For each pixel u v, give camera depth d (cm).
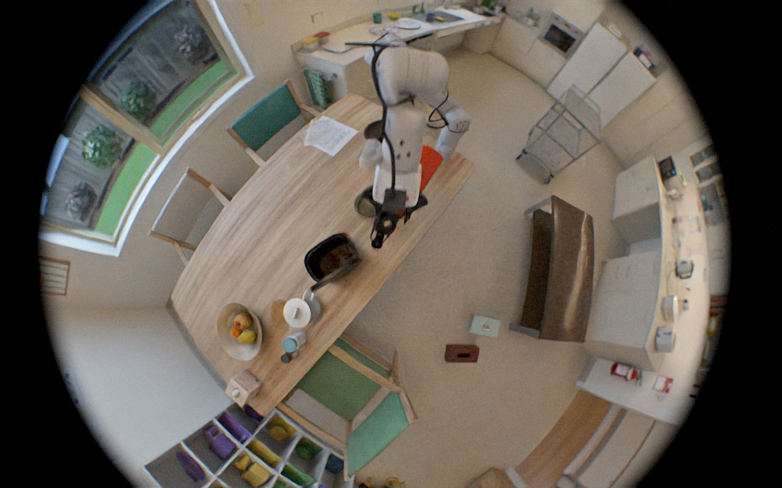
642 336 69.0
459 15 126.5
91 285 46.0
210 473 39.2
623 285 115.2
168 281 132.2
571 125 139.9
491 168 179.4
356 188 90.7
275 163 93.4
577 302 112.3
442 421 135.9
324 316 80.4
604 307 127.9
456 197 172.3
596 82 128.3
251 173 162.5
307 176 91.8
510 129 191.7
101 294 56.8
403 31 104.8
